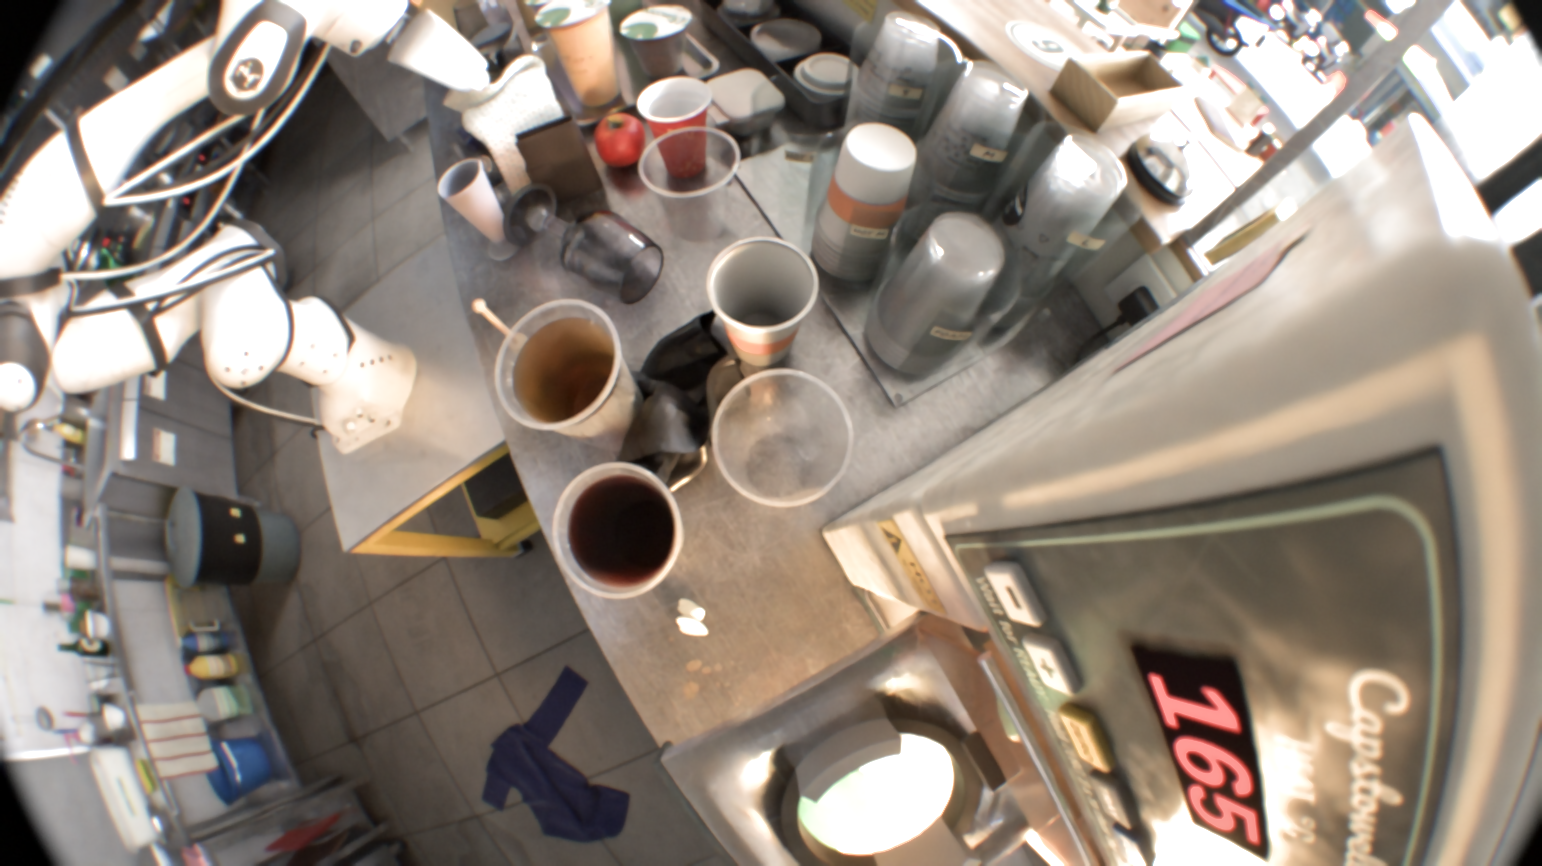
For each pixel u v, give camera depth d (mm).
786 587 433
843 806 370
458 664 1184
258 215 1557
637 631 417
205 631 791
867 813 367
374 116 1302
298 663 1107
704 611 425
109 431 474
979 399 482
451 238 504
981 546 118
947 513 133
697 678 410
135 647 529
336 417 549
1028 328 498
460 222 510
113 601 368
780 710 215
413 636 1190
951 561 148
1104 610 76
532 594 1253
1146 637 66
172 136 780
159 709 385
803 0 617
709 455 430
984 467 111
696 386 445
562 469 448
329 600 1182
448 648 1193
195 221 1166
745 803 202
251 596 1137
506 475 1011
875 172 353
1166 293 389
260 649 1090
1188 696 57
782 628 425
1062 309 514
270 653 1095
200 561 706
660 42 495
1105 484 65
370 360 544
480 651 1201
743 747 210
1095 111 344
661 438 367
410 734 1108
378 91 1217
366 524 587
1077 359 493
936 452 467
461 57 271
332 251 1493
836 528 331
